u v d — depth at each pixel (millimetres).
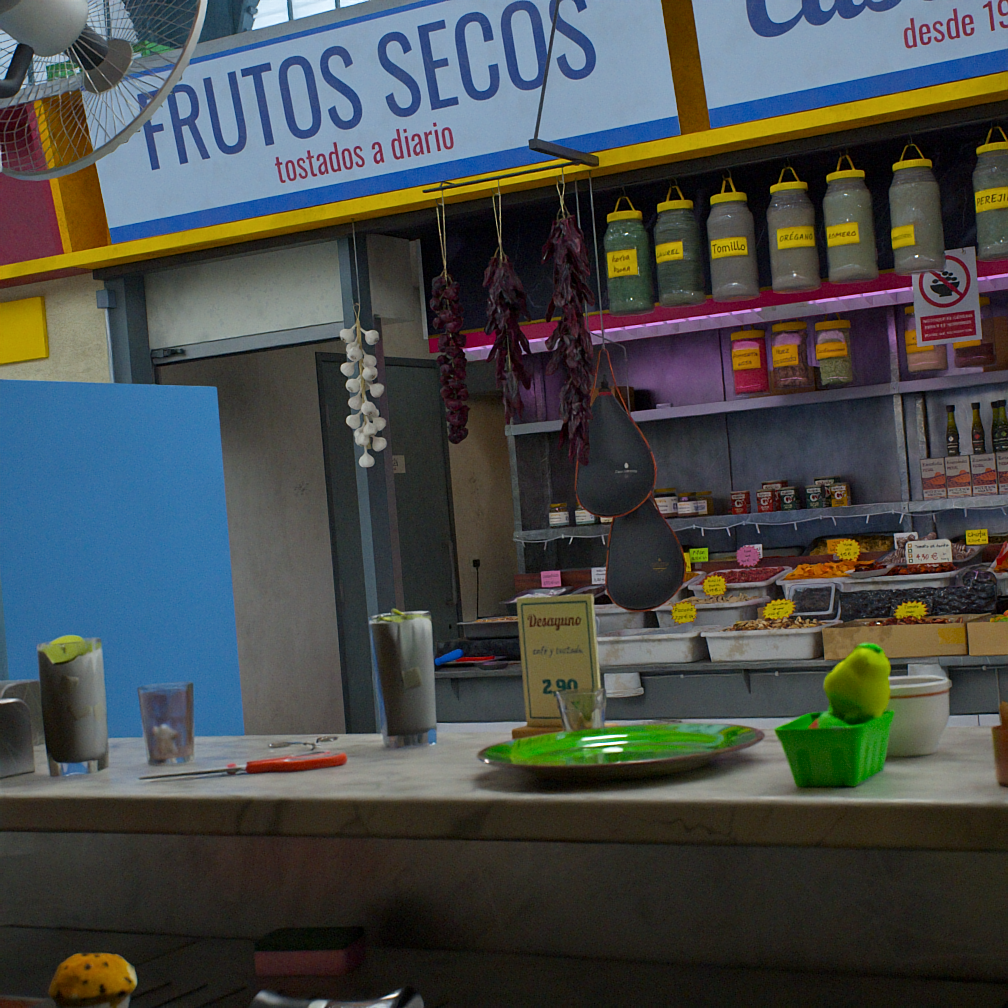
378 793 1650
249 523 7643
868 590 5908
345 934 1750
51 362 7120
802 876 1603
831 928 1592
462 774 1728
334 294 6589
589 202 6325
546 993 1596
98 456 3254
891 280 5922
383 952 1800
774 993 1538
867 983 1546
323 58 6065
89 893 2024
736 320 6371
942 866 1540
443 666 6494
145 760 2055
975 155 5774
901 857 1558
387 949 1811
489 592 9334
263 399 7793
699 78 5713
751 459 7086
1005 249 5167
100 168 6612
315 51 6074
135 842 1988
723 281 5595
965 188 5793
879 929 1570
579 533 7109
